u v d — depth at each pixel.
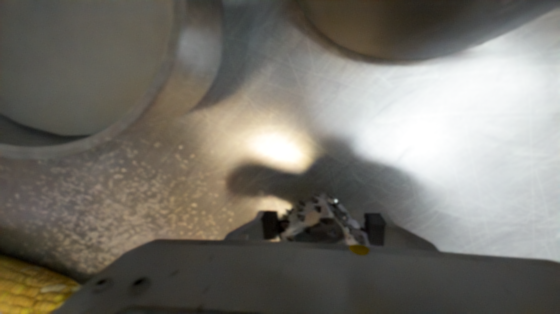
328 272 0.085
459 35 0.099
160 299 0.080
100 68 0.105
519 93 0.139
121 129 0.088
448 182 0.158
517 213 0.156
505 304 0.071
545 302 0.072
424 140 0.153
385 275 0.083
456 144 0.151
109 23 0.099
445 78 0.142
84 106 0.109
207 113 0.174
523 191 0.152
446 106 0.146
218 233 0.202
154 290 0.084
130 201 0.209
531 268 0.085
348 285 0.079
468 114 0.145
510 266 0.086
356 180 0.168
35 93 0.111
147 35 0.097
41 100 0.112
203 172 0.189
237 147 0.177
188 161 0.188
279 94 0.161
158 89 0.081
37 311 0.209
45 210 0.227
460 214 0.162
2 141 0.103
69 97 0.109
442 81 0.143
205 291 0.081
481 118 0.145
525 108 0.140
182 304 0.077
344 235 0.127
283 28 0.150
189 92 0.110
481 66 0.138
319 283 0.081
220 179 0.188
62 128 0.115
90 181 0.210
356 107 0.155
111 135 0.090
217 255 0.099
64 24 0.102
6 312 0.208
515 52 0.134
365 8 0.091
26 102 0.114
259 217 0.145
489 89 0.140
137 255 0.104
